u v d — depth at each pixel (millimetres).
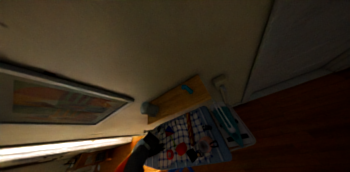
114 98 399
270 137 885
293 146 782
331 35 515
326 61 795
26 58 209
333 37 535
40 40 187
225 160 449
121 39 219
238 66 430
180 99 400
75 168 1858
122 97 421
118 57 257
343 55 718
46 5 150
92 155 2832
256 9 227
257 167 849
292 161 751
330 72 843
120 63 275
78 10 162
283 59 627
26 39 181
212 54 326
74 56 229
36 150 1157
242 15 232
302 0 215
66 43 201
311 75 905
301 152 745
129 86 380
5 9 144
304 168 705
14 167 1658
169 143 688
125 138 2126
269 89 1057
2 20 153
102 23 185
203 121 607
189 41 262
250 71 498
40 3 147
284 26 268
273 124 913
